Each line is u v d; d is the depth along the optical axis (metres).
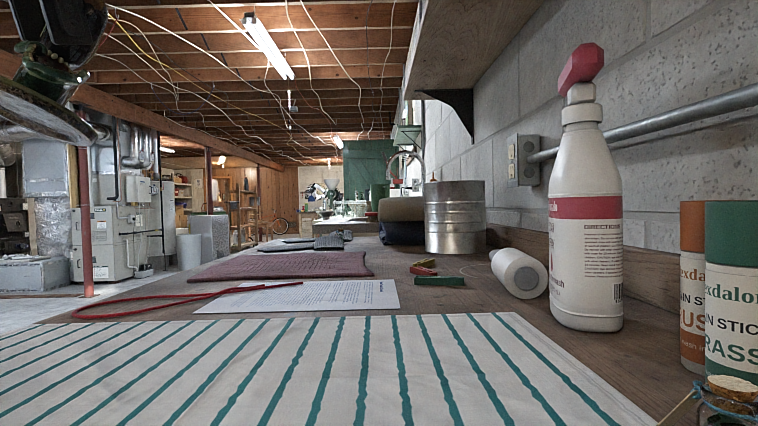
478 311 0.420
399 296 0.497
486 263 0.744
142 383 0.263
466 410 0.219
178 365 0.292
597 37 0.556
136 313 0.442
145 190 5.507
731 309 0.205
